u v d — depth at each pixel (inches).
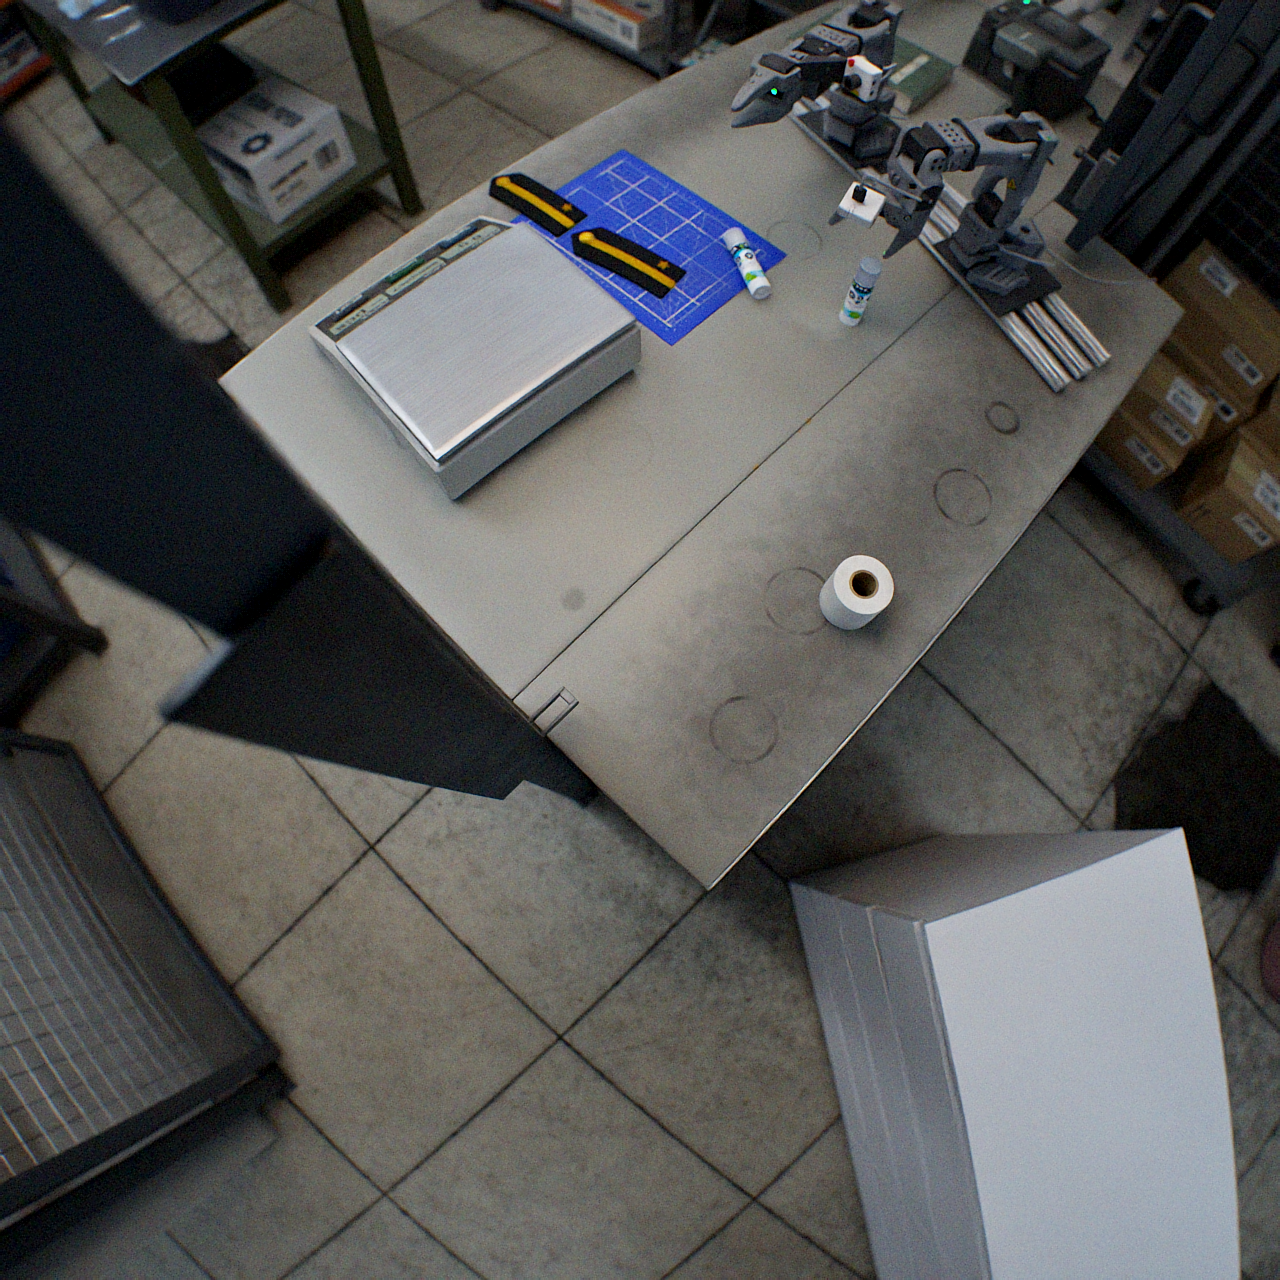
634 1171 56.38
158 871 60.76
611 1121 57.55
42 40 63.80
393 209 81.10
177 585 6.41
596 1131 57.25
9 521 4.28
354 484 31.30
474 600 30.20
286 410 32.16
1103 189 31.01
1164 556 73.62
